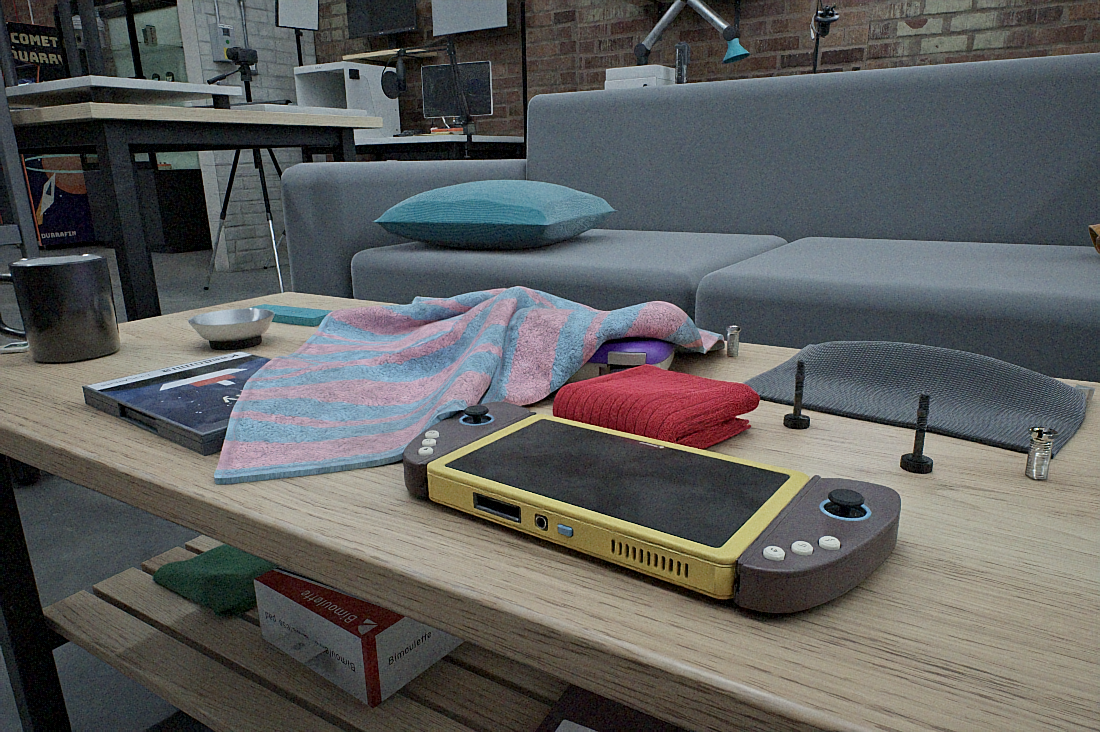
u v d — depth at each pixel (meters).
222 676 0.709
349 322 0.767
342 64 3.954
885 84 1.502
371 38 4.615
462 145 3.749
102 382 0.595
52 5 6.370
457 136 3.640
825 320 1.016
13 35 5.633
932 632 0.289
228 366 0.635
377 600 0.357
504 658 0.726
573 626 0.297
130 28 5.172
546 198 1.361
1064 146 1.363
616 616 0.303
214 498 0.419
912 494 0.406
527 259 1.293
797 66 3.358
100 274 0.724
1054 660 0.271
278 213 4.816
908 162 1.502
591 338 0.555
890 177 1.524
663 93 1.756
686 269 1.163
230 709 0.665
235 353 0.679
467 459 0.404
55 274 0.691
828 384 0.593
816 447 0.474
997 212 1.435
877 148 1.528
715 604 0.309
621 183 1.845
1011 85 1.390
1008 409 0.525
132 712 0.891
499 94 4.223
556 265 1.246
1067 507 0.387
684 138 1.740
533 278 1.259
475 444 0.425
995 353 0.917
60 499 1.472
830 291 1.010
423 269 1.386
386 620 0.672
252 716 0.656
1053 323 0.878
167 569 0.864
